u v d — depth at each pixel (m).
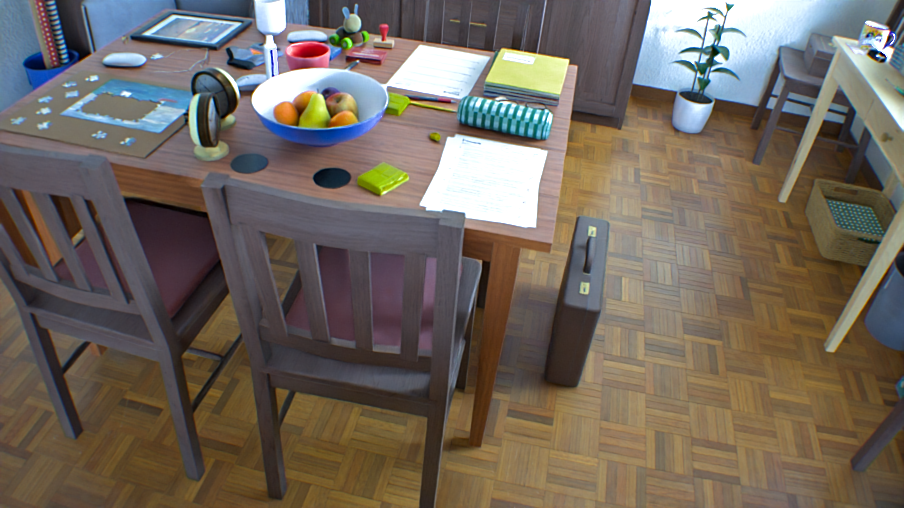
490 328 1.442
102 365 1.836
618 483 1.671
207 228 1.597
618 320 2.149
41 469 1.556
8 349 1.844
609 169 2.894
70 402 1.587
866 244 2.409
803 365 2.042
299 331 1.232
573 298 1.748
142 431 1.678
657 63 3.392
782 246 2.544
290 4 2.428
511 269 1.327
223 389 1.812
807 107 3.349
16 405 1.695
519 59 1.773
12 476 1.530
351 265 1.053
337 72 1.500
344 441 1.714
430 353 1.215
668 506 1.625
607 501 1.628
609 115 3.139
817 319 2.219
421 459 1.690
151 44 1.786
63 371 1.556
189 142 1.389
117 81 1.583
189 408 1.466
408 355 1.200
